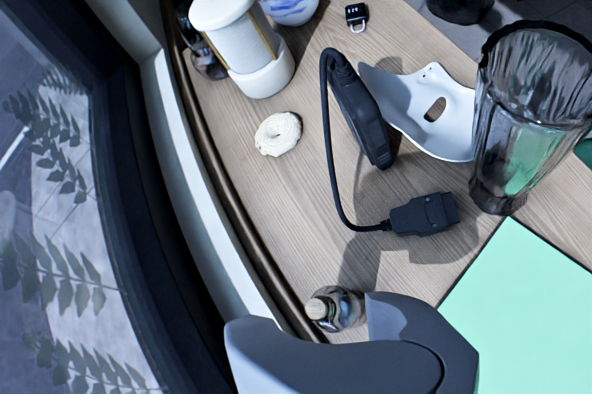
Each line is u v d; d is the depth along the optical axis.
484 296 0.306
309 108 0.382
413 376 0.094
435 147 0.327
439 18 1.717
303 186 0.341
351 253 0.318
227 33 0.282
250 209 0.321
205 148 0.333
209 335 0.206
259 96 0.373
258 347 0.098
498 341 0.289
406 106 0.369
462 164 0.373
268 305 0.261
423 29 0.454
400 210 0.322
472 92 0.399
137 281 0.198
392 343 0.114
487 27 1.722
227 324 0.123
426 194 0.354
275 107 0.378
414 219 0.320
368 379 0.090
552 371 0.280
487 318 0.297
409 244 0.329
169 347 0.183
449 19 1.632
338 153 0.362
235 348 0.095
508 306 0.304
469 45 1.652
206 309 0.228
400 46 0.436
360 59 0.421
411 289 0.310
